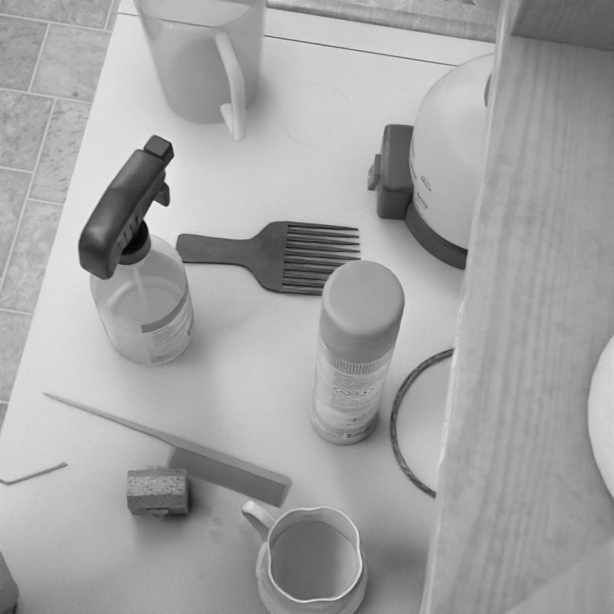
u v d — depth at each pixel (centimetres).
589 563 19.4
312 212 99.8
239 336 95.5
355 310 70.1
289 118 103.3
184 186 100.5
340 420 86.4
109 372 94.1
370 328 69.7
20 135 200.3
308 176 101.1
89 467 91.1
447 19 107.2
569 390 44.7
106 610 87.1
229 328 95.7
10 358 185.1
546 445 43.9
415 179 93.1
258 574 85.8
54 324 95.5
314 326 95.9
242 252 97.8
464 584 41.9
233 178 100.9
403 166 94.6
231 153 101.8
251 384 93.9
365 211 100.0
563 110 49.4
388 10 107.5
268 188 100.6
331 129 102.9
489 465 43.6
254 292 96.9
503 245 47.0
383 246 98.8
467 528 42.7
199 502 90.2
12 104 202.5
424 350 95.3
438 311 96.6
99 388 93.5
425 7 107.7
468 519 42.8
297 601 78.3
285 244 98.2
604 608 18.0
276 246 98.1
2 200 195.5
